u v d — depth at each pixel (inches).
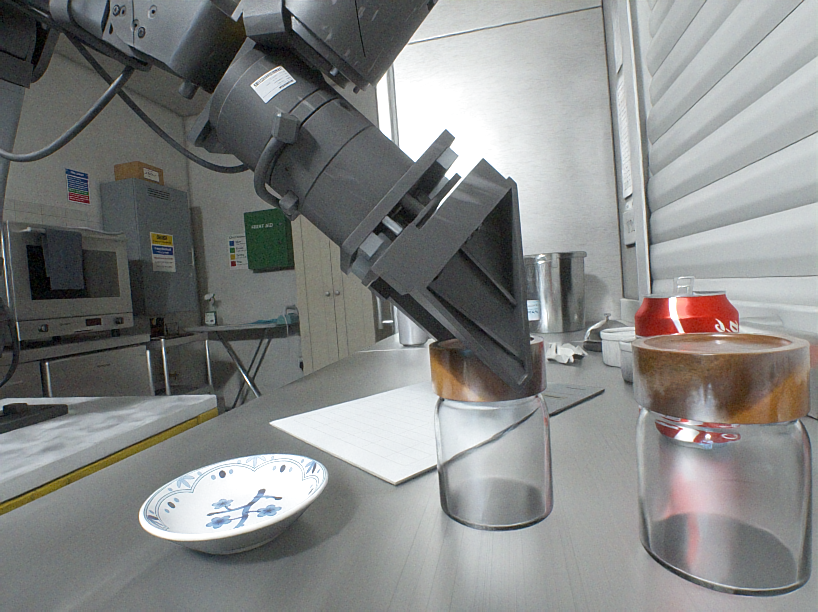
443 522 9.16
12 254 68.94
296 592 7.25
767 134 15.79
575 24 46.63
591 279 47.77
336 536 8.92
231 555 8.46
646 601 6.37
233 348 146.43
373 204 8.14
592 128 46.87
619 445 12.50
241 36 8.66
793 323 13.54
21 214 92.90
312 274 119.88
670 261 25.57
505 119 48.91
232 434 16.50
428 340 42.10
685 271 23.74
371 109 130.96
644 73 29.84
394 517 9.52
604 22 46.24
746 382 6.00
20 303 69.73
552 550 7.87
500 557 7.80
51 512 10.75
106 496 11.56
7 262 69.48
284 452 14.14
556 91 47.49
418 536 8.70
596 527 8.47
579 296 40.25
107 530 9.71
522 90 48.31
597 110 46.64
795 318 13.42
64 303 77.22
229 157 142.87
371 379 25.18
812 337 9.65
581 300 40.51
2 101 13.56
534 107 48.12
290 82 7.95
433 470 11.87
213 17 8.04
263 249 135.18
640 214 29.18
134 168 113.78
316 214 8.61
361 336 117.60
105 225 113.02
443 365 8.89
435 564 7.75
